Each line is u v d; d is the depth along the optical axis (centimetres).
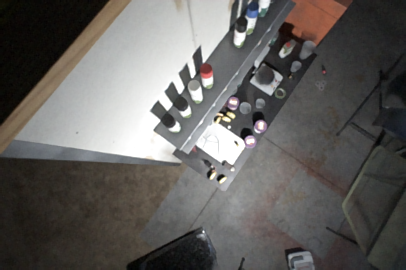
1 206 291.1
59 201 291.2
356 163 294.8
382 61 316.9
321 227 282.7
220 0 100.0
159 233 283.7
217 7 101.7
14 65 47.7
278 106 215.5
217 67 131.0
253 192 290.4
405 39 321.7
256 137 211.0
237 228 283.7
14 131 49.1
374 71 314.7
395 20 326.6
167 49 85.9
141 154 134.3
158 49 80.3
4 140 48.3
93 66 58.1
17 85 46.9
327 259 276.7
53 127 58.8
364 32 324.2
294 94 310.6
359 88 311.0
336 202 287.3
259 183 292.2
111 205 289.7
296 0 197.5
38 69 47.5
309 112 306.3
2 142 48.2
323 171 293.6
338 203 287.1
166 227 284.8
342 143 299.2
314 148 298.5
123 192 292.2
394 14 328.1
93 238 283.6
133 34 64.0
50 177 296.2
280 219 284.8
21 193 293.4
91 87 62.2
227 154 208.7
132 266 277.9
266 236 281.8
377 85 311.4
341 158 296.0
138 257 279.5
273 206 287.4
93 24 49.9
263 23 135.2
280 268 275.7
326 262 276.2
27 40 48.6
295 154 297.5
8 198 292.6
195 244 248.4
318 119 304.7
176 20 79.0
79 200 291.2
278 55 223.7
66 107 58.5
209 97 128.2
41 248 282.4
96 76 61.3
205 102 127.8
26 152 55.7
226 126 212.9
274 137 301.4
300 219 284.5
